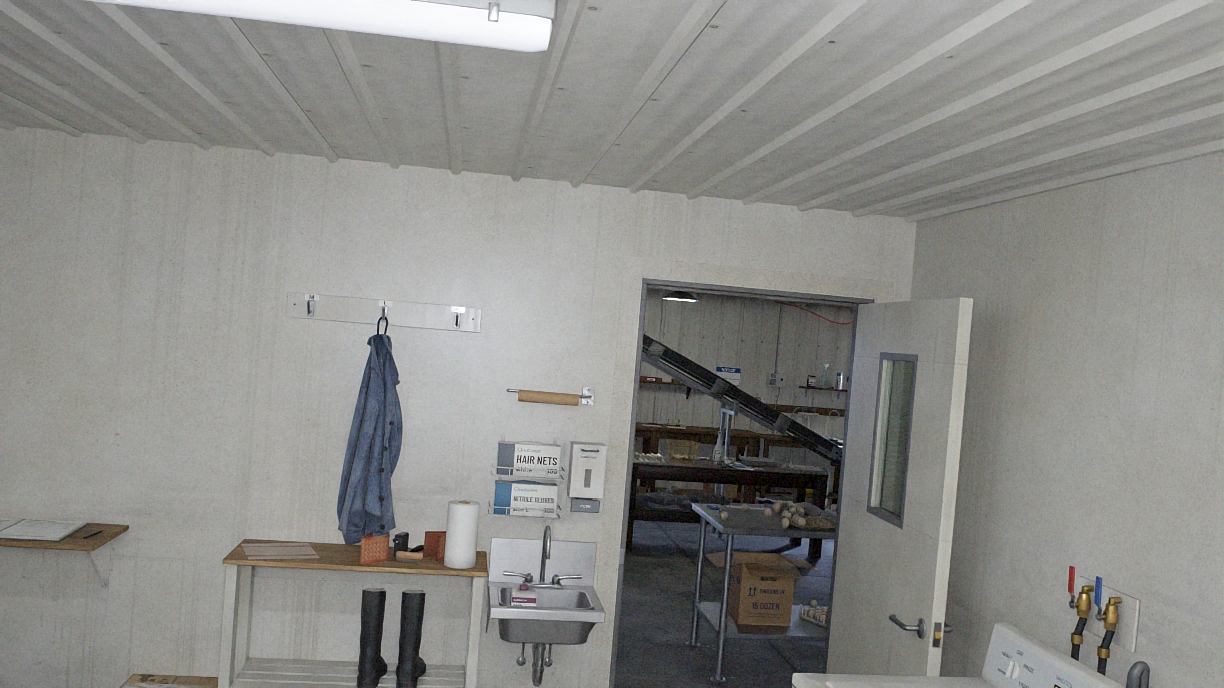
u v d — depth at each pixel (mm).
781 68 2005
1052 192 3115
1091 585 2742
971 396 3520
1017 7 1551
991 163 2832
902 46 1846
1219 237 2387
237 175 3677
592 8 1784
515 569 3853
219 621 3705
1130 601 2582
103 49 2351
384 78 2424
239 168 3678
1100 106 2073
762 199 3772
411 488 3799
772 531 5451
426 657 3822
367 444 3605
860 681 2834
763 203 3977
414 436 3796
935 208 3755
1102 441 2772
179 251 3653
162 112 3062
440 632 3828
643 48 2005
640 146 3032
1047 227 3128
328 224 3730
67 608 3624
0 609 3589
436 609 3824
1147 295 2633
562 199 3858
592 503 3791
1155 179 2635
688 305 11394
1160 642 2474
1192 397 2436
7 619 3593
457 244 3803
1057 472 2972
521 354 3849
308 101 2765
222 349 3684
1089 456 2825
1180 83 1858
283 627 3740
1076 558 2845
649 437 10877
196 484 3682
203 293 3669
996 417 3343
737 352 11480
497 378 3838
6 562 3588
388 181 3759
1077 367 2916
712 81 2214
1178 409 2482
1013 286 3302
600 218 3882
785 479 8900
